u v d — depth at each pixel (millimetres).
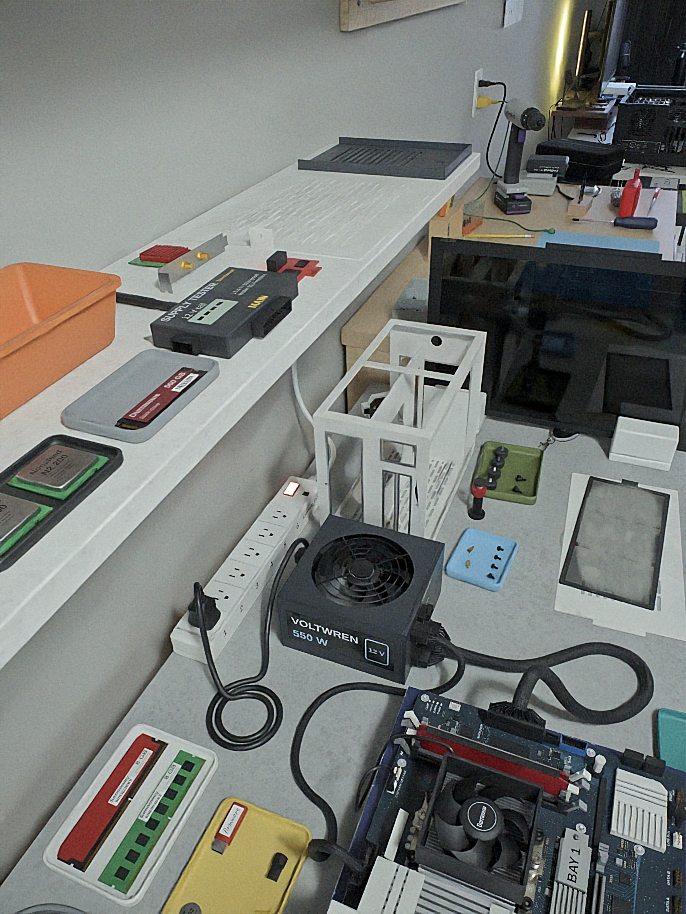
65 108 590
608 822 570
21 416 450
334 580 784
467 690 753
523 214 1811
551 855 551
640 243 1602
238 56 812
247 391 480
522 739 632
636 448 1052
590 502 995
